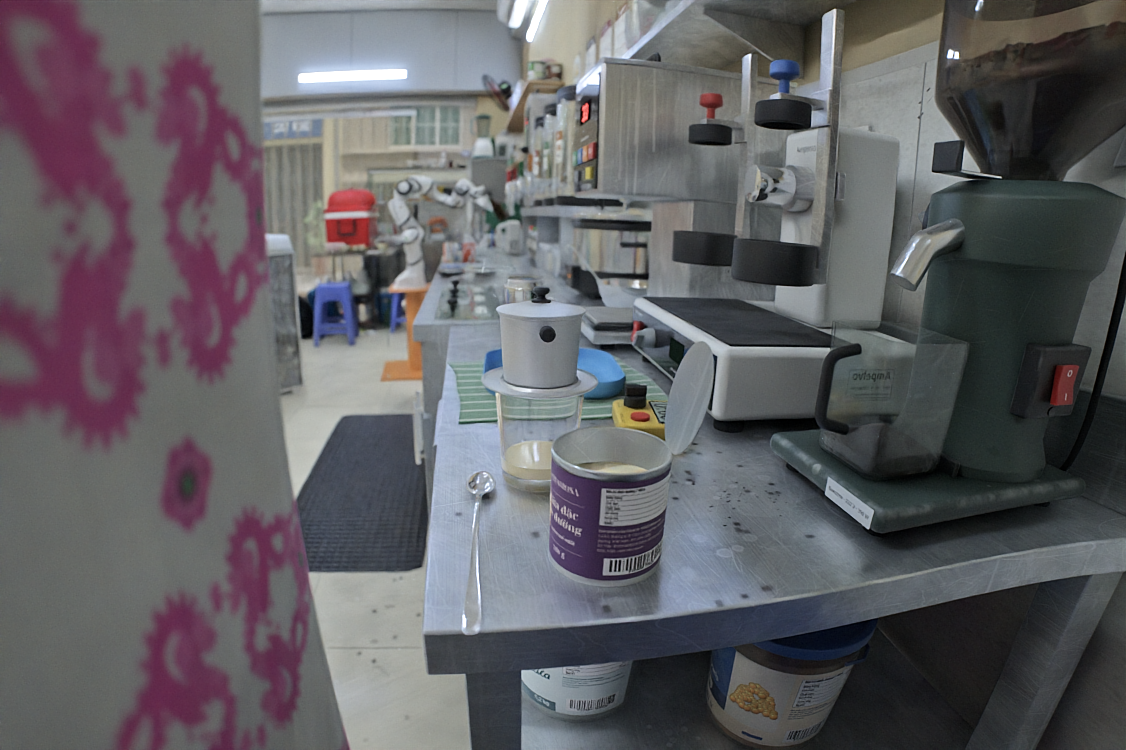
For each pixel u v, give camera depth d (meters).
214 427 0.137
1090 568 0.382
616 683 0.577
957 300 0.414
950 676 0.603
